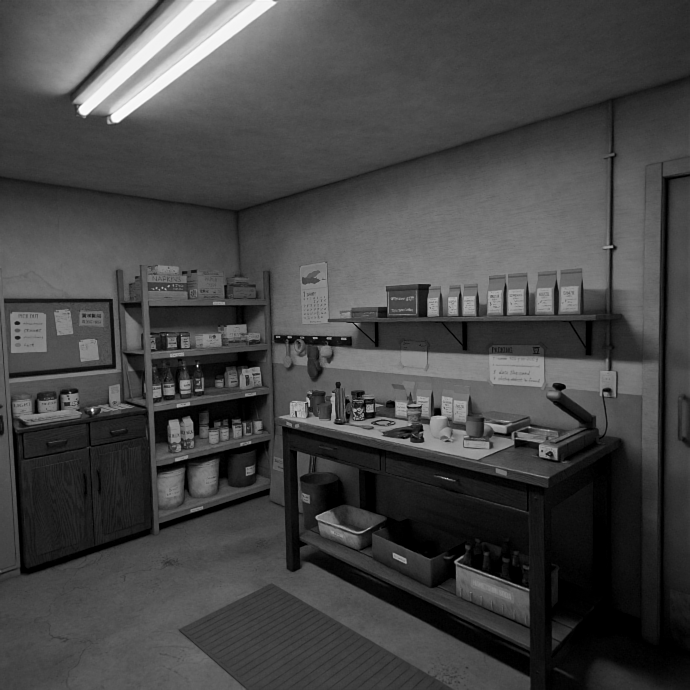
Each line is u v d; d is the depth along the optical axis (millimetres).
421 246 3037
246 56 1790
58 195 3449
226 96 2110
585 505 2441
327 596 2699
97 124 2383
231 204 4153
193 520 3748
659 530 2225
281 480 4006
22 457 2957
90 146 2683
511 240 2628
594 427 2228
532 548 1883
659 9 1583
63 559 3160
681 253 2129
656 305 2168
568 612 2196
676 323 2156
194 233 4143
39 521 3005
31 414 3259
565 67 1939
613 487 2346
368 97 2154
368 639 2333
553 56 1852
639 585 2295
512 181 2605
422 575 2440
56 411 3284
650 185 2158
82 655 2289
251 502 4074
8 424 2956
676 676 2073
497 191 2667
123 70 1726
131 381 3819
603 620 2329
